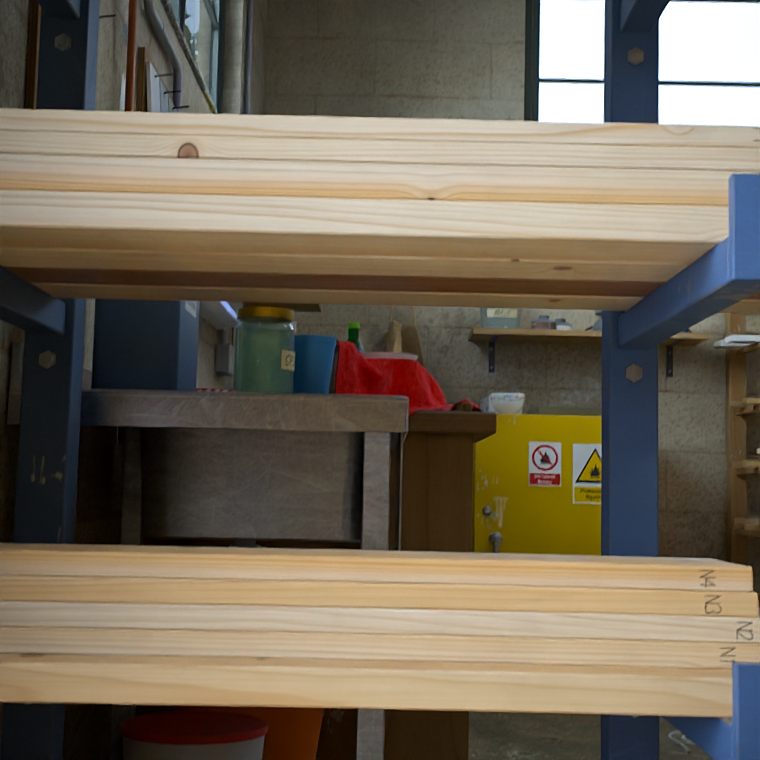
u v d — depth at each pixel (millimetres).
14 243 1221
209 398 1725
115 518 2443
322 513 2072
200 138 1147
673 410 4976
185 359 1909
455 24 5136
